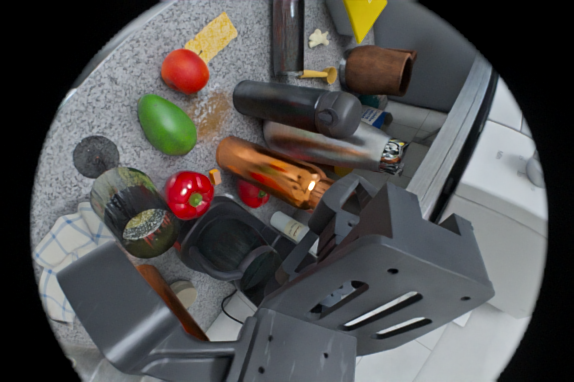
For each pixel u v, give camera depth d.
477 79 0.282
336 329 0.094
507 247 0.261
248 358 0.080
